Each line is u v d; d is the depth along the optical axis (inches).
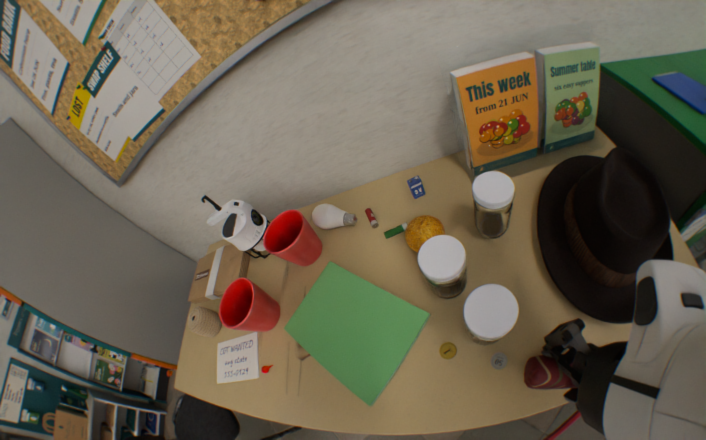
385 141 18.87
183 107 14.51
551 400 7.00
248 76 14.09
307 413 12.89
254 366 16.80
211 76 12.94
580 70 8.64
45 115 10.85
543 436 20.12
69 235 17.88
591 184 8.20
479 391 9.42
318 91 15.36
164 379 66.80
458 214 15.97
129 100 13.11
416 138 18.50
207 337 21.42
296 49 12.81
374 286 15.79
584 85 9.29
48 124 12.34
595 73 8.27
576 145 14.01
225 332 20.58
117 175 19.43
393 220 18.57
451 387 10.28
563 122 11.92
